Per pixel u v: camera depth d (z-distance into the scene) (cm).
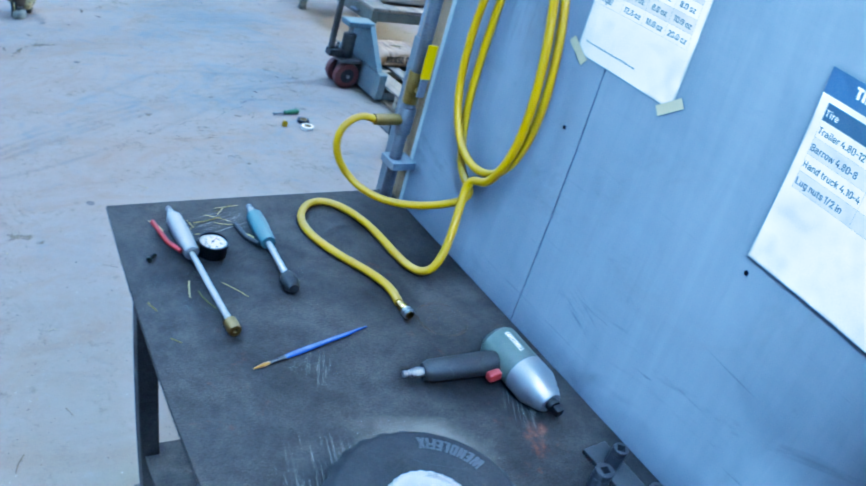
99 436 179.3
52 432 174.3
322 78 474.7
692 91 92.5
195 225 129.9
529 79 120.7
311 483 86.6
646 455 104.3
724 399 91.6
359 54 467.4
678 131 95.4
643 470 103.2
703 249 93.6
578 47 109.9
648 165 100.7
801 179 78.9
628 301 106.2
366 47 458.8
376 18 524.1
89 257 245.7
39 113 332.2
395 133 149.0
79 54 415.0
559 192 117.2
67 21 467.2
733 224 89.0
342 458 82.4
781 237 82.2
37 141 307.2
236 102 403.6
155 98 381.9
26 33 429.1
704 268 93.7
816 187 77.2
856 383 73.9
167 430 189.7
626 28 101.0
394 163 149.9
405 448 85.1
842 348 75.6
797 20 76.8
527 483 95.9
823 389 78.0
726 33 86.4
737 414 89.7
